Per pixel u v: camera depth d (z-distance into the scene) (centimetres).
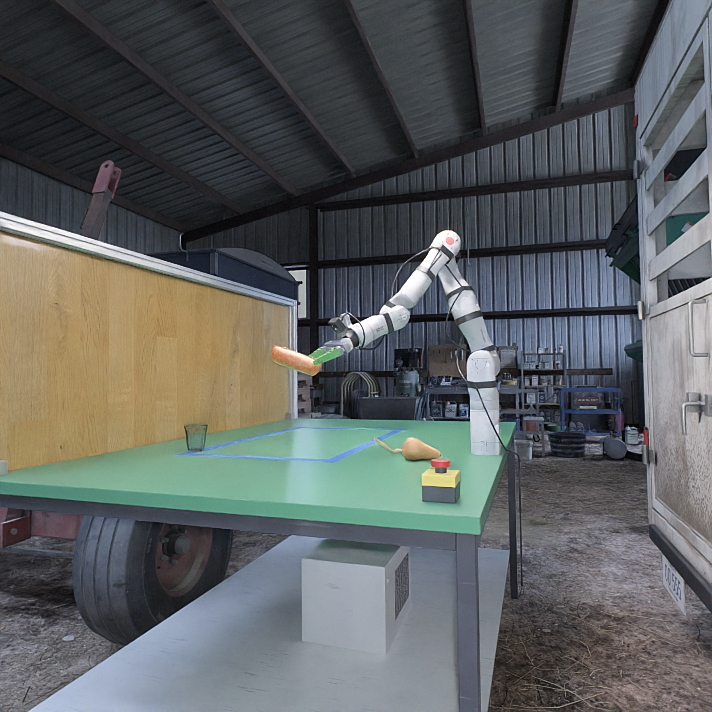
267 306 289.9
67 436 164.3
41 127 871.8
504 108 1107.5
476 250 1150.9
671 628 234.4
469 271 1173.3
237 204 1313.1
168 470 144.4
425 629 188.6
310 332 1255.2
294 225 1299.9
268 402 288.4
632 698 184.5
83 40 704.3
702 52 180.6
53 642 227.8
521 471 610.6
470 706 94.5
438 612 201.9
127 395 188.9
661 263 230.8
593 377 1093.0
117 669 164.9
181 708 145.2
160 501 116.1
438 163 1202.8
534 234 1139.7
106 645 224.7
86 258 172.9
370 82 922.9
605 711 177.6
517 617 245.7
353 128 1065.4
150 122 912.5
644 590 275.4
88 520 203.8
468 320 170.5
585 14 855.0
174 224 1334.3
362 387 1234.1
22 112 822.4
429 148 1209.6
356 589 175.5
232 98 891.1
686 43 188.2
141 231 1229.7
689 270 256.9
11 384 147.1
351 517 101.9
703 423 183.4
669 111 221.4
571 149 1122.0
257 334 278.7
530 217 1140.3
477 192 1174.2
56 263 162.0
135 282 194.0
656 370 242.5
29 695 189.9
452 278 177.1
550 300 1123.7
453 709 143.6
